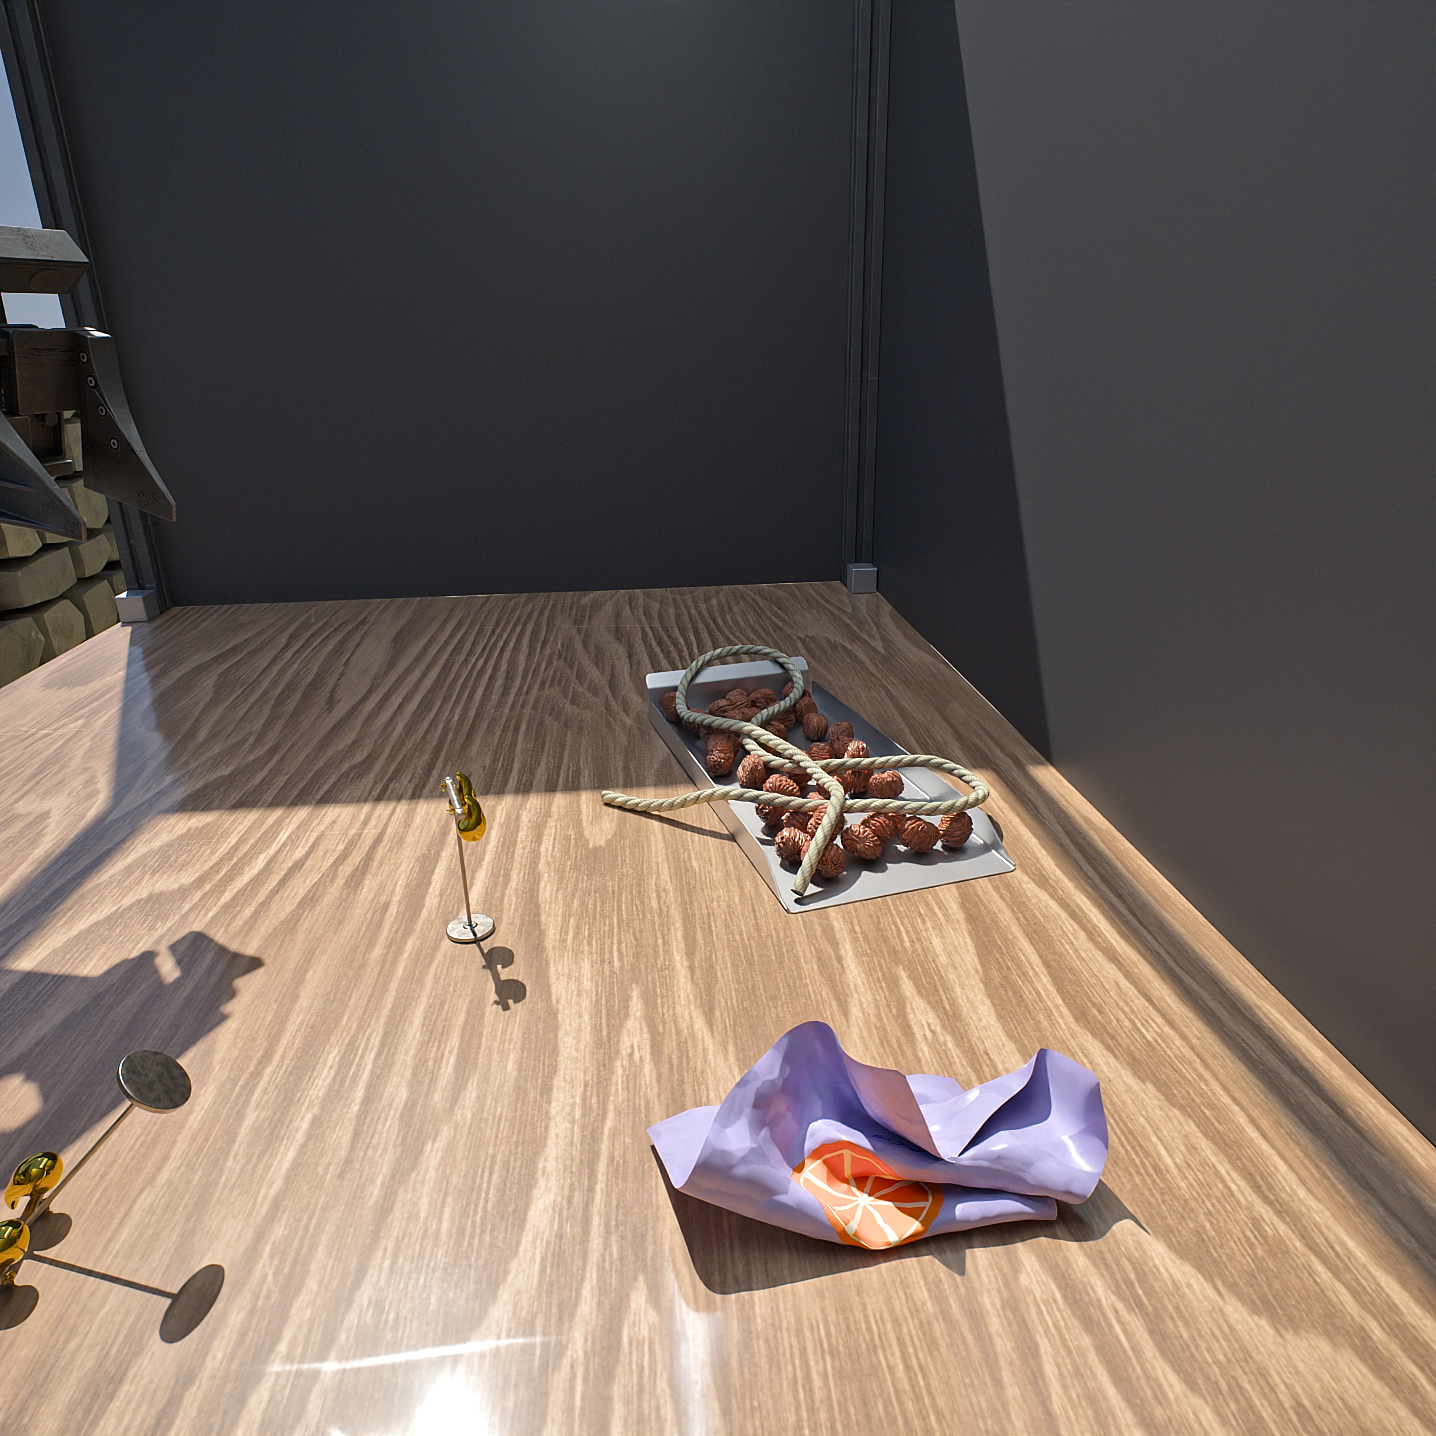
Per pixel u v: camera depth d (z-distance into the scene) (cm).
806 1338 36.8
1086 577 76.8
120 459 64.8
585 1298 38.5
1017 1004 54.9
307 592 144.0
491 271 131.6
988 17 91.1
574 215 130.2
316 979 58.2
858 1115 46.3
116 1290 39.2
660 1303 38.2
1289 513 52.6
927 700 101.0
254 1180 44.2
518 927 63.0
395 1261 40.2
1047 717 85.5
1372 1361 35.6
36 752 92.0
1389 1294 38.0
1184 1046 51.4
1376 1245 40.1
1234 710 58.4
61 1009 56.0
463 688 107.0
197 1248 40.9
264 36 120.3
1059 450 80.5
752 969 58.4
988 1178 41.3
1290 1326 36.9
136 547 135.8
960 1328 37.0
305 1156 45.5
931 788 78.9
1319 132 49.0
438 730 95.5
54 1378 35.8
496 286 132.2
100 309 127.5
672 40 124.4
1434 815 43.9
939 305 109.3
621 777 84.4
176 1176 44.5
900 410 127.1
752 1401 34.6
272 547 141.3
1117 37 68.1
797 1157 43.8
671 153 128.7
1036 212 82.7
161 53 119.9
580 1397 34.9
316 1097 49.0
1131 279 67.8
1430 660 43.7
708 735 87.9
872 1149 42.5
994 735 91.8
